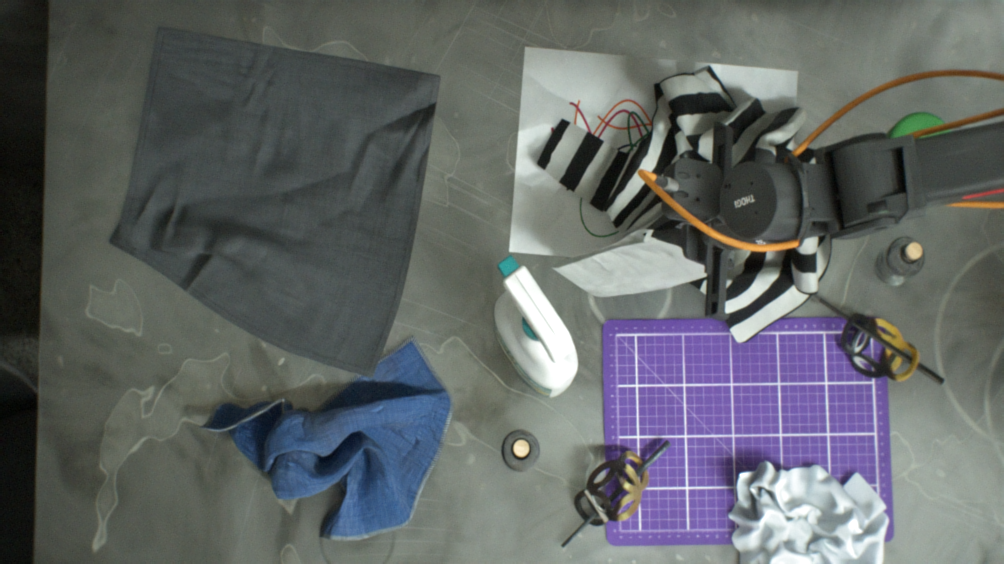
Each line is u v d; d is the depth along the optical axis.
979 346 1.849
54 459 1.821
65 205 1.861
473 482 1.822
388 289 1.850
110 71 1.883
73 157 1.869
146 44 1.888
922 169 1.469
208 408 1.831
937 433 1.835
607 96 1.884
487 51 1.891
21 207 2.773
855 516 1.786
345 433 1.764
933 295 1.856
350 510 1.800
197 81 1.881
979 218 1.869
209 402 1.832
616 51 1.892
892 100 1.887
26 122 2.479
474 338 1.845
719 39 1.895
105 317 1.844
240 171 1.867
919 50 1.896
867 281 1.858
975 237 1.866
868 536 1.791
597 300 1.852
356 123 1.876
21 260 2.760
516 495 1.821
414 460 1.821
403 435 1.823
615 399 1.833
